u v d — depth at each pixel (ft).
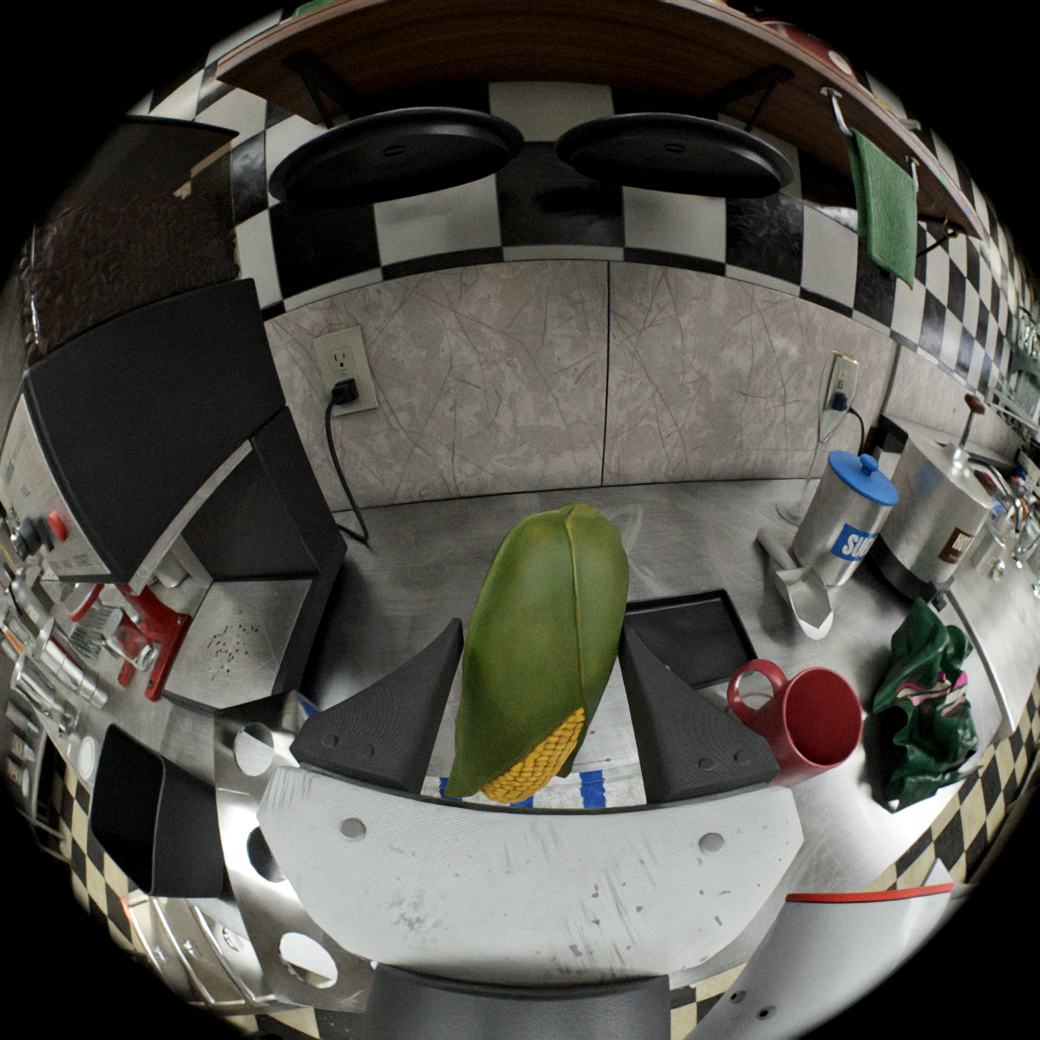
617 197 0.860
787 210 0.747
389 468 1.611
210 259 0.482
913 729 0.536
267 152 0.500
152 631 1.201
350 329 1.143
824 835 0.451
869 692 0.737
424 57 0.260
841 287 0.936
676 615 1.133
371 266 1.003
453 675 0.403
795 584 1.118
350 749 0.238
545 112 0.597
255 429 0.836
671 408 1.467
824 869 0.362
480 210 0.900
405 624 1.197
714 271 1.034
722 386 1.382
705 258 1.003
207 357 0.579
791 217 0.766
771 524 1.448
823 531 1.071
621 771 0.766
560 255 1.037
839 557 1.030
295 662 0.953
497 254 1.028
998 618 0.572
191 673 0.839
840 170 0.431
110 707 0.800
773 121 0.357
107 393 0.285
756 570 1.250
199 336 0.529
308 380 1.271
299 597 1.126
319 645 1.128
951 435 1.336
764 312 1.116
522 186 0.838
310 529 1.157
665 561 1.338
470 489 1.721
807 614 1.006
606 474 1.699
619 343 1.271
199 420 0.592
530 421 1.500
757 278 1.021
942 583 0.764
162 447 0.475
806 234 0.803
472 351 1.278
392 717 0.280
